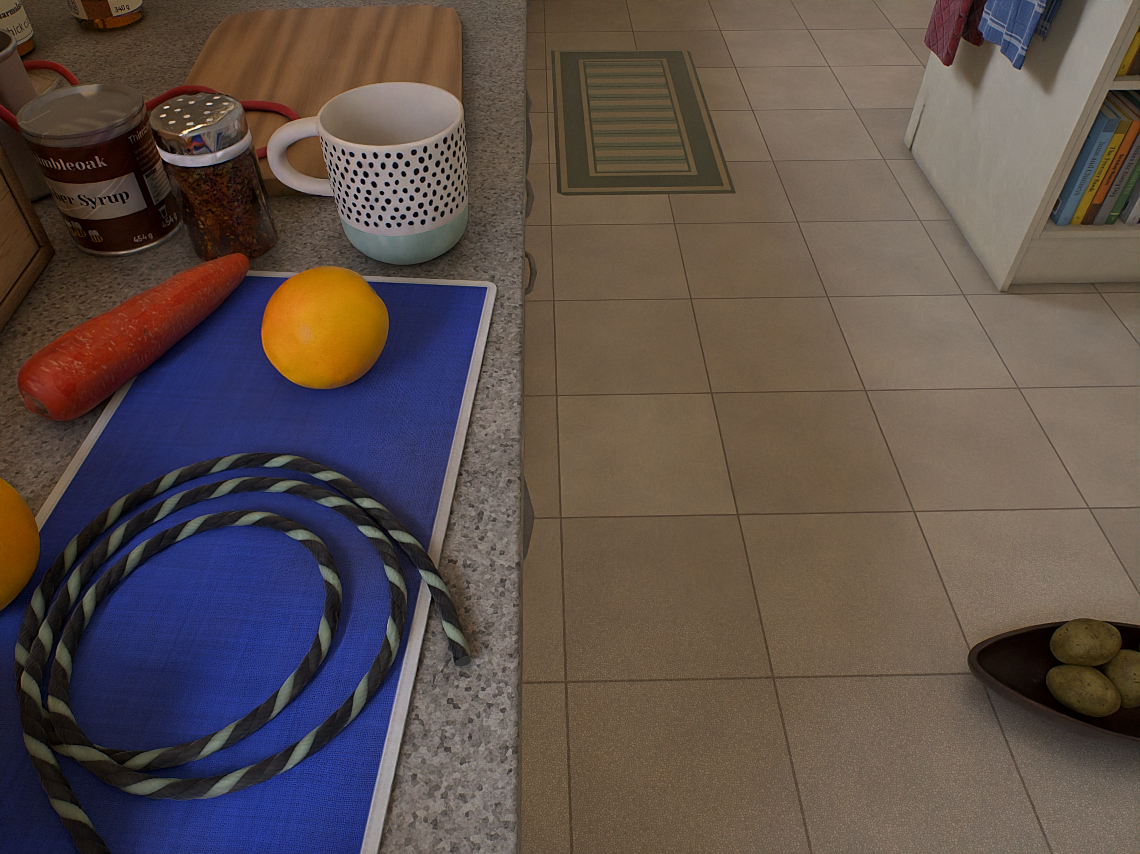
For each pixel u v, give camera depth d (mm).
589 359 1886
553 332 1952
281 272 562
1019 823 1194
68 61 804
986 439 1713
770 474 1649
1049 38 1838
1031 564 1501
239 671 361
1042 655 1338
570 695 1330
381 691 354
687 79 2881
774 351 1904
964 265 2134
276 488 424
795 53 3045
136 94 554
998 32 1909
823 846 1174
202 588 390
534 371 1858
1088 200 1913
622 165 2475
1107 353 1898
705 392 1811
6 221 528
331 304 438
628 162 2487
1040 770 1246
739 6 3363
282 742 339
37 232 560
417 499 426
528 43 3111
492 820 321
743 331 1953
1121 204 1919
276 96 715
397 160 502
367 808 321
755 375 1848
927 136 2423
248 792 325
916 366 1868
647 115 2696
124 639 371
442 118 560
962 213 2229
